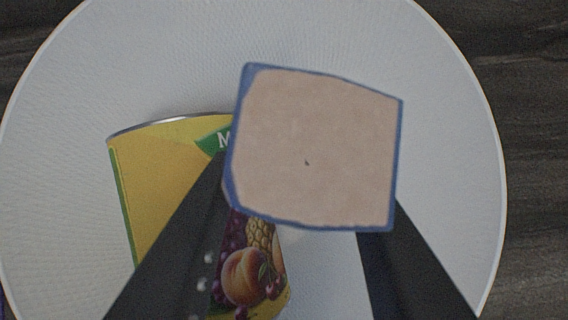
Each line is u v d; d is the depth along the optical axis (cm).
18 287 15.4
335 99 5.2
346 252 19.9
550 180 23.0
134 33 17.4
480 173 16.8
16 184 15.9
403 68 18.0
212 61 19.4
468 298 16.3
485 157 16.6
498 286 22.6
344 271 19.7
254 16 18.4
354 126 5.2
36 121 16.2
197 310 6.0
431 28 16.3
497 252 16.0
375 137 5.2
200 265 6.2
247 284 13.0
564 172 23.0
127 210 13.2
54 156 17.0
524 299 22.7
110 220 18.6
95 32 16.5
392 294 5.5
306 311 19.3
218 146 13.1
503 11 23.2
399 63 18.0
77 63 16.7
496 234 16.1
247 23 18.6
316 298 19.5
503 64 23.1
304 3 17.9
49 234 16.8
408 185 19.1
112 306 5.1
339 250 20.0
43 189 16.8
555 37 23.3
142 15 17.1
